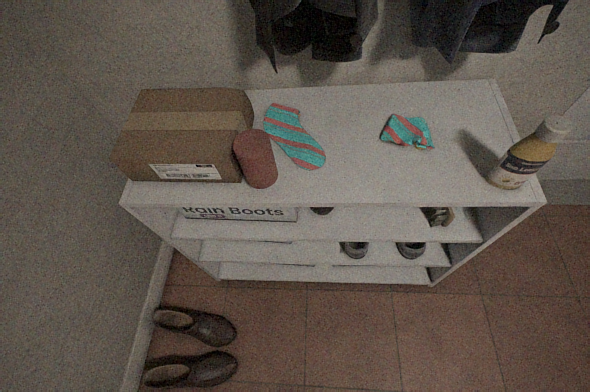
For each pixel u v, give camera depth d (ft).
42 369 2.161
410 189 1.772
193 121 1.865
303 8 1.525
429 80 2.247
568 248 3.476
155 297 3.536
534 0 1.388
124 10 1.904
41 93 2.160
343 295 3.471
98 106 2.659
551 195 3.820
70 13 1.939
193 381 3.015
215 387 3.142
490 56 2.053
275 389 3.079
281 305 3.486
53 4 1.894
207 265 3.276
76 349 2.457
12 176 1.958
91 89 2.491
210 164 1.749
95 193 2.666
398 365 3.074
